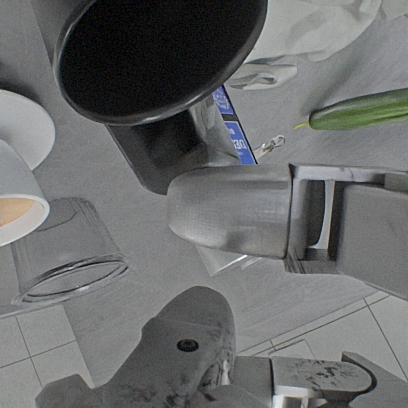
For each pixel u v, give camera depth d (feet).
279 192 0.277
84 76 0.513
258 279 2.313
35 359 2.684
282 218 0.277
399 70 1.914
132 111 0.553
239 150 1.043
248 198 0.282
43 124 0.923
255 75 1.292
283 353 2.327
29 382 2.543
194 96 0.576
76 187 1.440
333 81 1.654
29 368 2.604
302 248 0.288
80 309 2.987
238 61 0.537
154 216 2.280
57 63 0.380
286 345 2.343
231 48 0.535
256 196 0.280
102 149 1.270
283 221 0.278
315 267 0.289
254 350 2.439
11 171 0.775
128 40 0.598
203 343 0.198
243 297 2.355
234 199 0.284
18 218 0.945
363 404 0.283
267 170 0.291
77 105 0.461
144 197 1.890
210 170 0.305
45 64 0.819
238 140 1.064
